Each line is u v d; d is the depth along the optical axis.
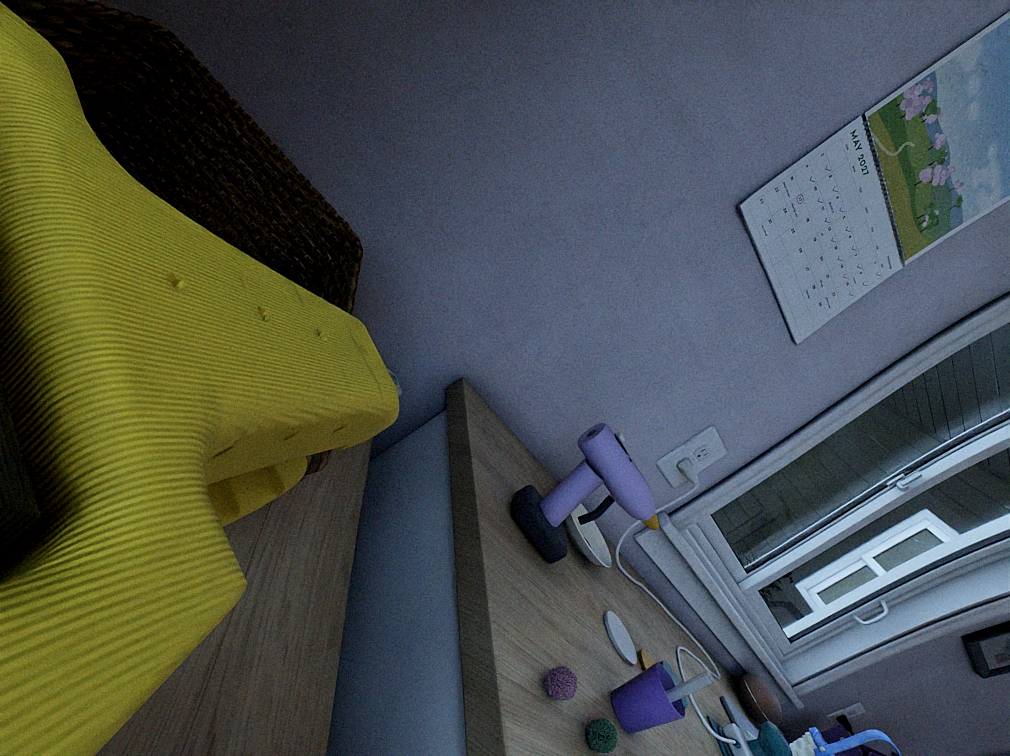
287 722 0.296
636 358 0.779
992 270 0.752
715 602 1.082
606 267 0.708
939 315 0.786
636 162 0.642
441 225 0.665
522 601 0.460
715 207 0.676
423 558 0.539
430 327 0.731
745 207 0.667
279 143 0.599
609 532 0.951
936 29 0.581
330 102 0.583
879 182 0.665
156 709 0.237
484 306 0.722
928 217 0.695
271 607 0.349
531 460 0.811
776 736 0.718
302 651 0.346
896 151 0.645
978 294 0.772
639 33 0.567
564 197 0.659
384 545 0.605
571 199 0.661
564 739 0.360
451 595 0.469
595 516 0.585
